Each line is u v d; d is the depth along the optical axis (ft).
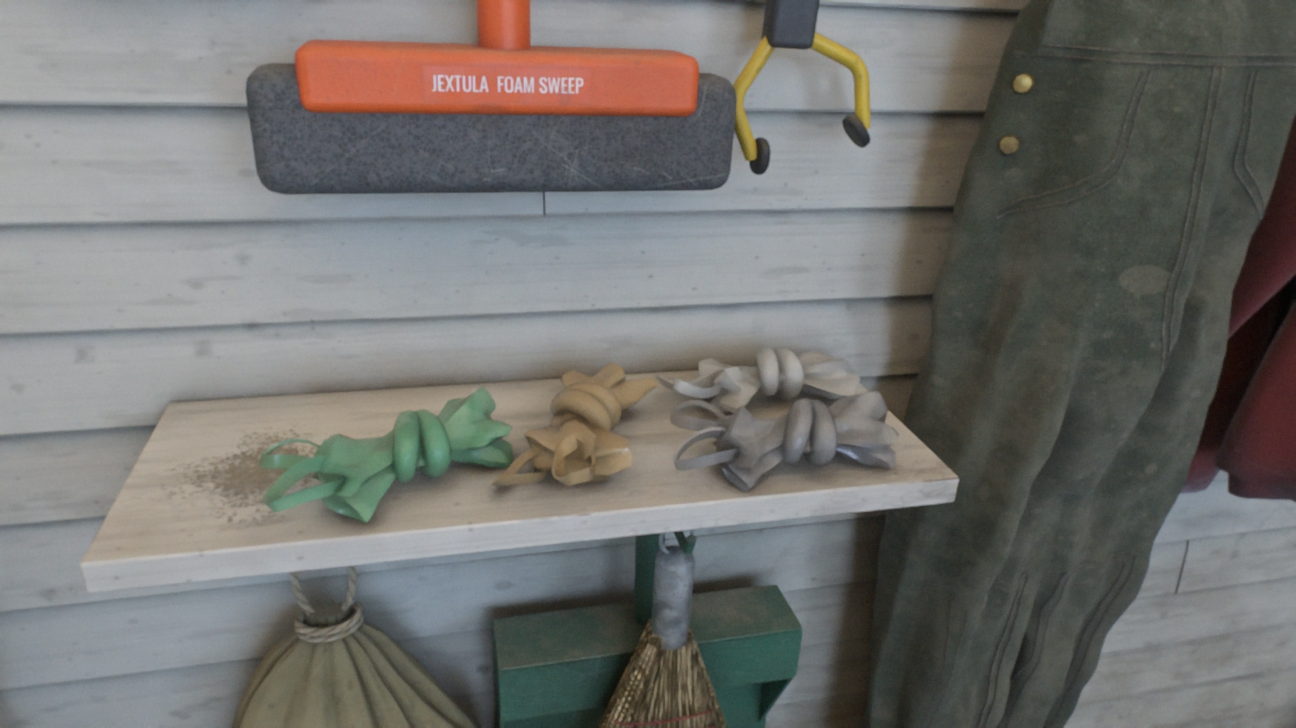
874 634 2.603
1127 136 1.818
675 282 2.220
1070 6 1.786
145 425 2.045
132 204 1.848
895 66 2.127
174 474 1.747
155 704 2.380
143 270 1.915
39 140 1.771
